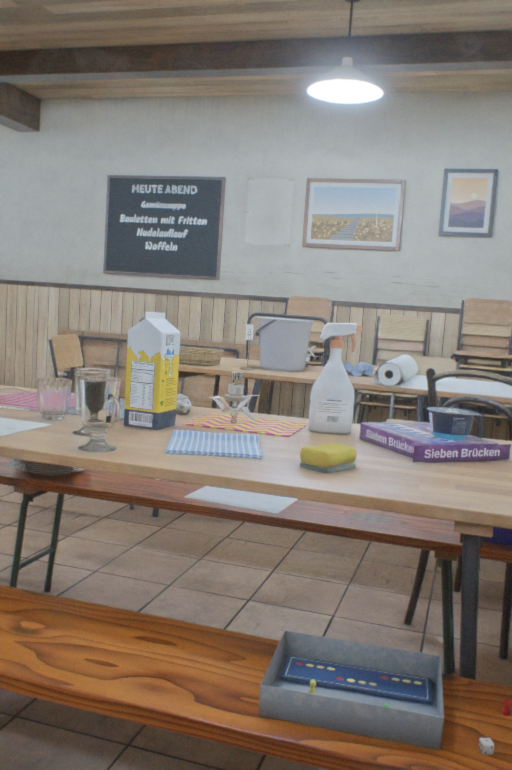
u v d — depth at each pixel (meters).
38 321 6.067
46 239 5.980
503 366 4.559
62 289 5.976
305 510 2.074
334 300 5.326
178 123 5.564
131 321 5.819
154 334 1.616
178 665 1.141
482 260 5.009
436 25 3.865
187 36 4.271
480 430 2.970
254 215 5.452
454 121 4.986
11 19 4.193
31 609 1.306
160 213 5.649
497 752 0.967
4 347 6.184
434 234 5.087
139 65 4.480
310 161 5.295
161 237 5.663
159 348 1.614
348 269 5.281
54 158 5.896
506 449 1.553
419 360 4.093
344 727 0.988
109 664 1.129
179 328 5.704
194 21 4.038
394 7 3.675
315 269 5.352
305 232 5.326
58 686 1.058
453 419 1.523
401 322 5.067
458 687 1.132
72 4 3.916
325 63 4.152
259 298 5.489
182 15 3.963
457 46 3.941
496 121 4.908
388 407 4.795
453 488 1.263
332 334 1.728
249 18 3.943
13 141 5.992
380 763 0.928
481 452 1.526
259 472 1.284
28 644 1.176
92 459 1.306
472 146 4.966
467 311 4.925
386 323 5.098
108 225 5.786
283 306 5.446
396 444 1.563
